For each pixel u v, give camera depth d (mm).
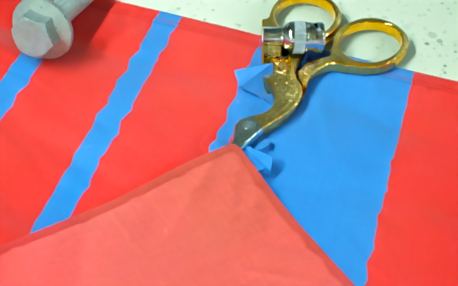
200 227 387
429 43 489
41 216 388
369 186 414
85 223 385
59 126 425
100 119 431
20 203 392
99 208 391
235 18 492
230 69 462
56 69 452
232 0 503
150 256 376
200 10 495
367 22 487
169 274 371
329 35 477
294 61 459
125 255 376
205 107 441
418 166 425
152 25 481
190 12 493
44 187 399
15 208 390
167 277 369
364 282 377
